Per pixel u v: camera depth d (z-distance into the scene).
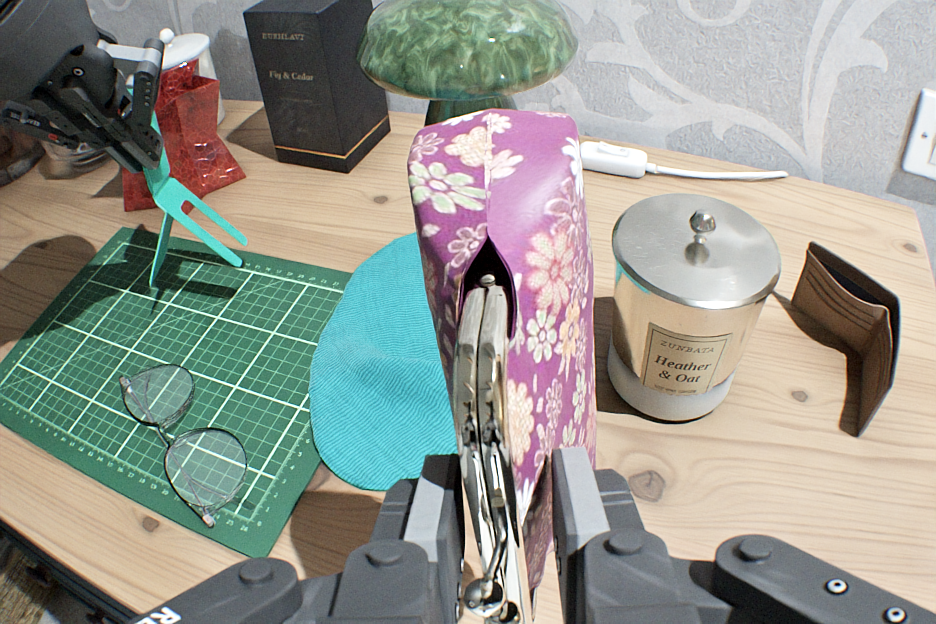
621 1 0.518
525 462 0.123
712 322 0.306
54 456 0.390
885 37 0.429
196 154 0.567
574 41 0.439
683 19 0.506
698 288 0.303
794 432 0.357
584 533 0.097
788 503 0.325
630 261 0.321
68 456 0.386
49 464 0.385
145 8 0.703
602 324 0.435
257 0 0.648
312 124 0.563
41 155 0.701
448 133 0.151
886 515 0.306
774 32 0.477
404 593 0.083
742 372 0.394
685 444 0.363
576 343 0.151
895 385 0.369
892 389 0.367
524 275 0.128
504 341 0.112
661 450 0.362
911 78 0.440
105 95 0.327
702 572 0.087
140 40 0.743
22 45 0.254
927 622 0.056
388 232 0.522
